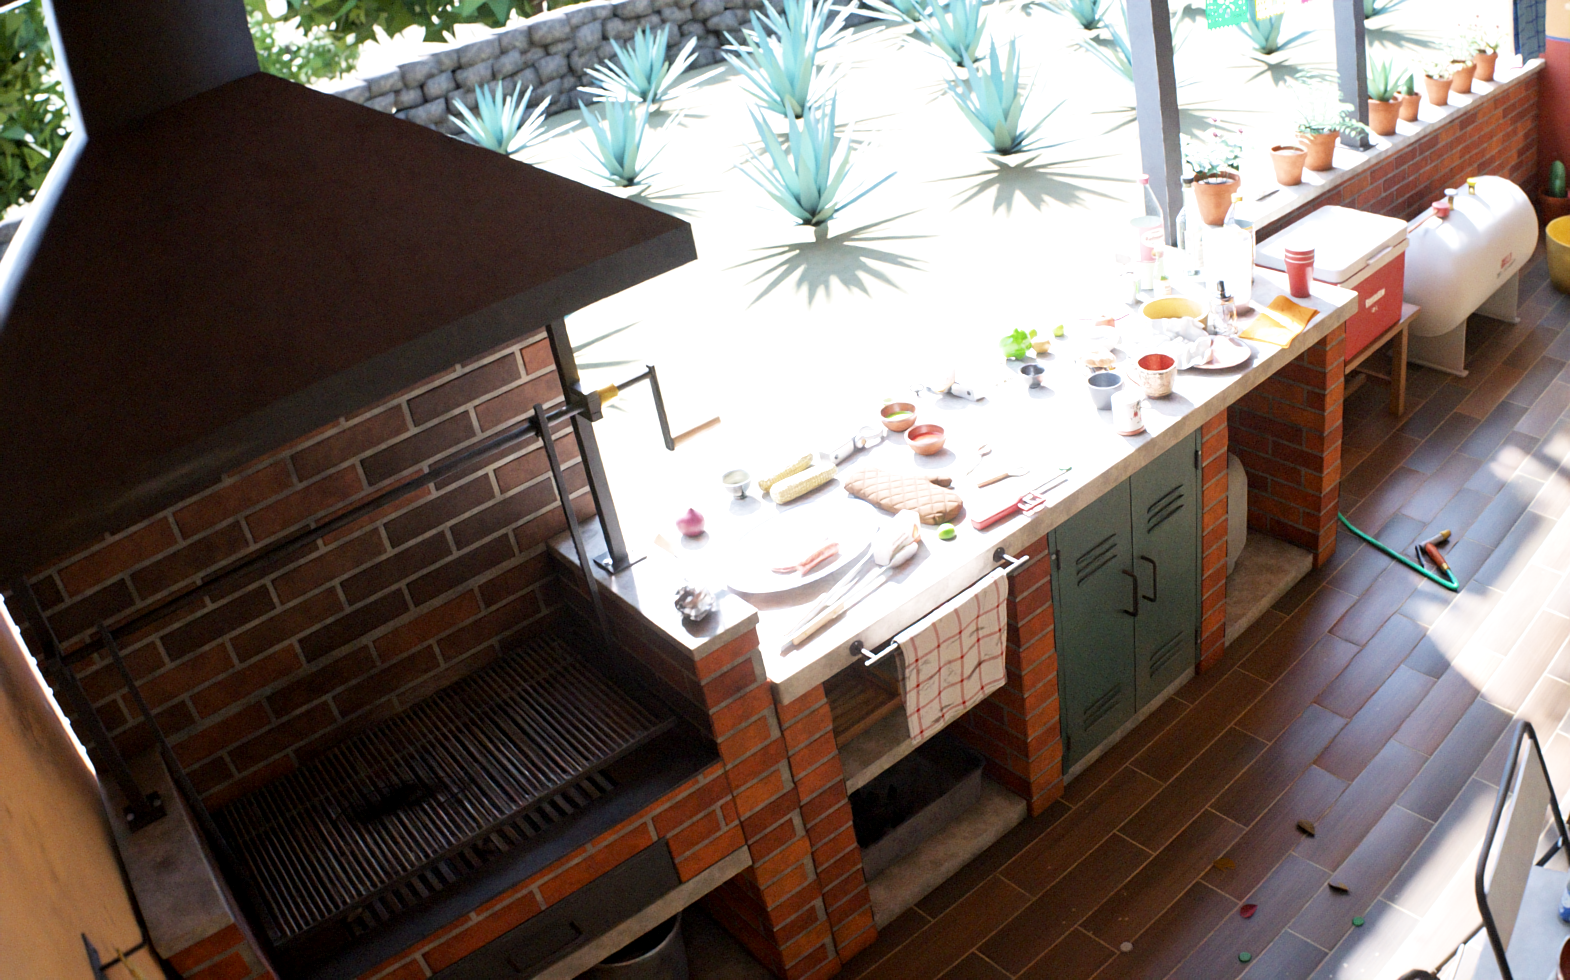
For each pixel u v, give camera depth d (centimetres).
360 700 234.7
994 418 302.1
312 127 173.2
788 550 262.7
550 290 173.7
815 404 529.6
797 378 555.2
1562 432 407.5
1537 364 454.7
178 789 209.5
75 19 153.0
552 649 261.7
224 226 161.0
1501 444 409.3
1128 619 303.2
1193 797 297.7
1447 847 261.4
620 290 181.0
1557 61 559.6
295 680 224.7
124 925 153.9
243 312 156.1
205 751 214.8
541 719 252.6
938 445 288.7
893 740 268.8
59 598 189.1
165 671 206.3
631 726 246.6
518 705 258.1
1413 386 457.6
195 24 166.0
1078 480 270.9
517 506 246.8
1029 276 617.0
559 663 264.1
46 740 173.1
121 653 199.6
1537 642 315.6
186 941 163.6
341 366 157.2
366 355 159.1
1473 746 288.0
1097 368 308.6
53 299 147.3
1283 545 374.3
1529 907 191.3
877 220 729.7
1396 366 431.5
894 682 277.7
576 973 218.0
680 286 685.0
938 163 815.6
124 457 141.4
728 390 556.0
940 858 288.8
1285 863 271.2
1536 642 315.7
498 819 208.5
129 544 196.2
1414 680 315.8
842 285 645.8
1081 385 309.8
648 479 495.4
